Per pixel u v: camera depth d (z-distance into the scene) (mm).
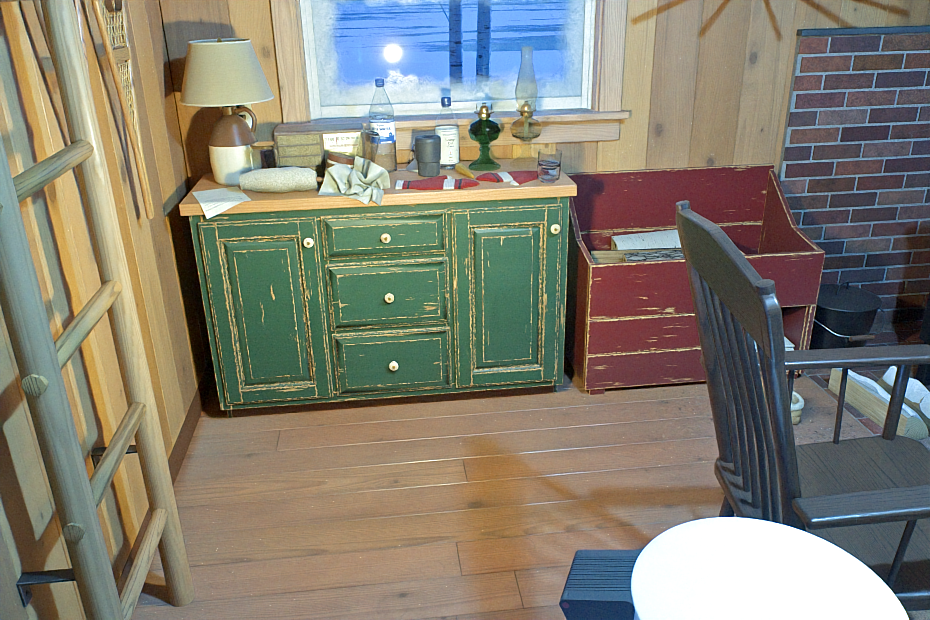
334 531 2223
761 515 1592
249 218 2468
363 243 2523
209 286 2525
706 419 2739
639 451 2564
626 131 2999
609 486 2392
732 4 2859
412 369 2722
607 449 2579
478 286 2634
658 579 1044
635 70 2912
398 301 2616
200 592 2011
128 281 1648
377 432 2706
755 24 2897
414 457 2559
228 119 2569
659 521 2233
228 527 2250
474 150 2960
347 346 2659
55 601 1561
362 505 2331
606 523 2230
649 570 1063
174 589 1944
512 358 2752
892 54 2967
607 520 2242
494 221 2545
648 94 2953
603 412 2798
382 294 2599
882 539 1497
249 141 2592
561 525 2226
